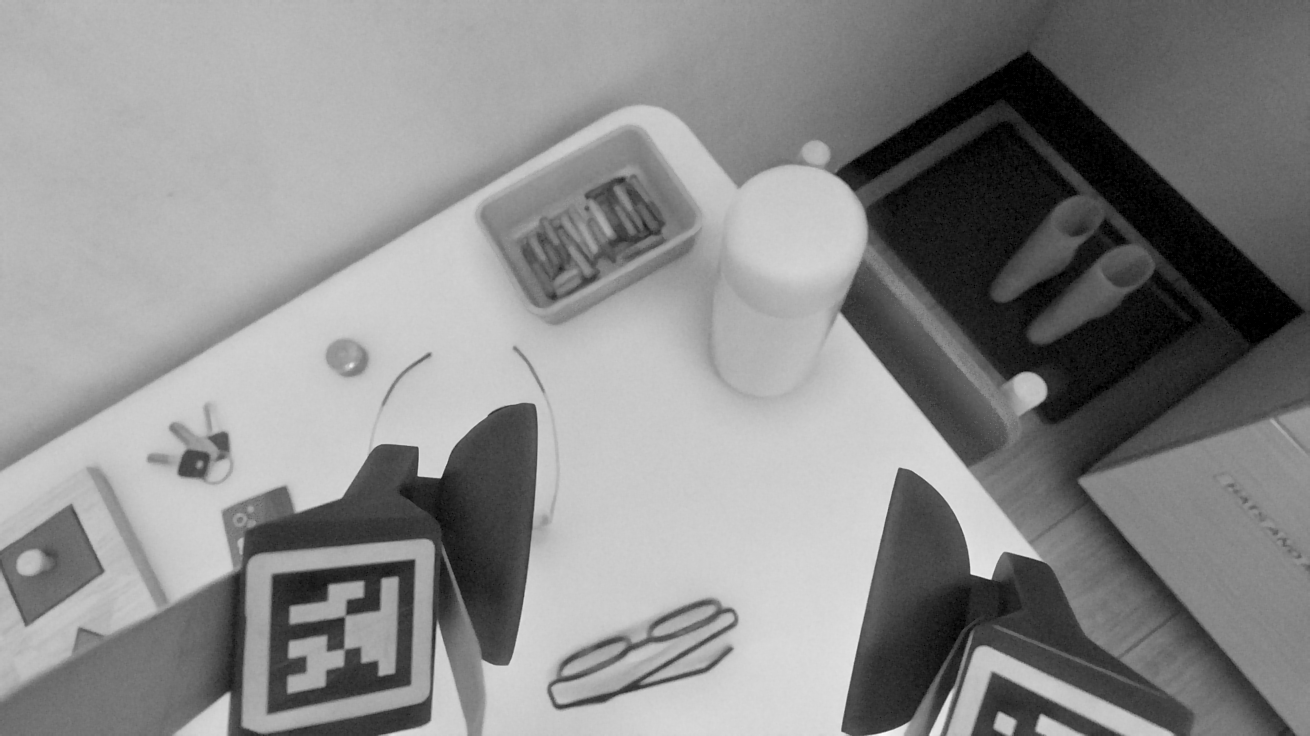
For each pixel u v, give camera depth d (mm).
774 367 468
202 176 465
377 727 75
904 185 1146
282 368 570
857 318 596
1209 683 928
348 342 555
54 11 345
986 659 73
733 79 721
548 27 528
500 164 624
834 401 536
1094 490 891
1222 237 1009
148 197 455
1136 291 1090
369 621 74
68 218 436
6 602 510
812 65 786
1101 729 66
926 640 89
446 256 591
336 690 72
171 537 534
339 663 73
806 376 518
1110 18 974
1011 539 499
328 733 72
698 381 546
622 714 480
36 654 498
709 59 671
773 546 507
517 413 104
